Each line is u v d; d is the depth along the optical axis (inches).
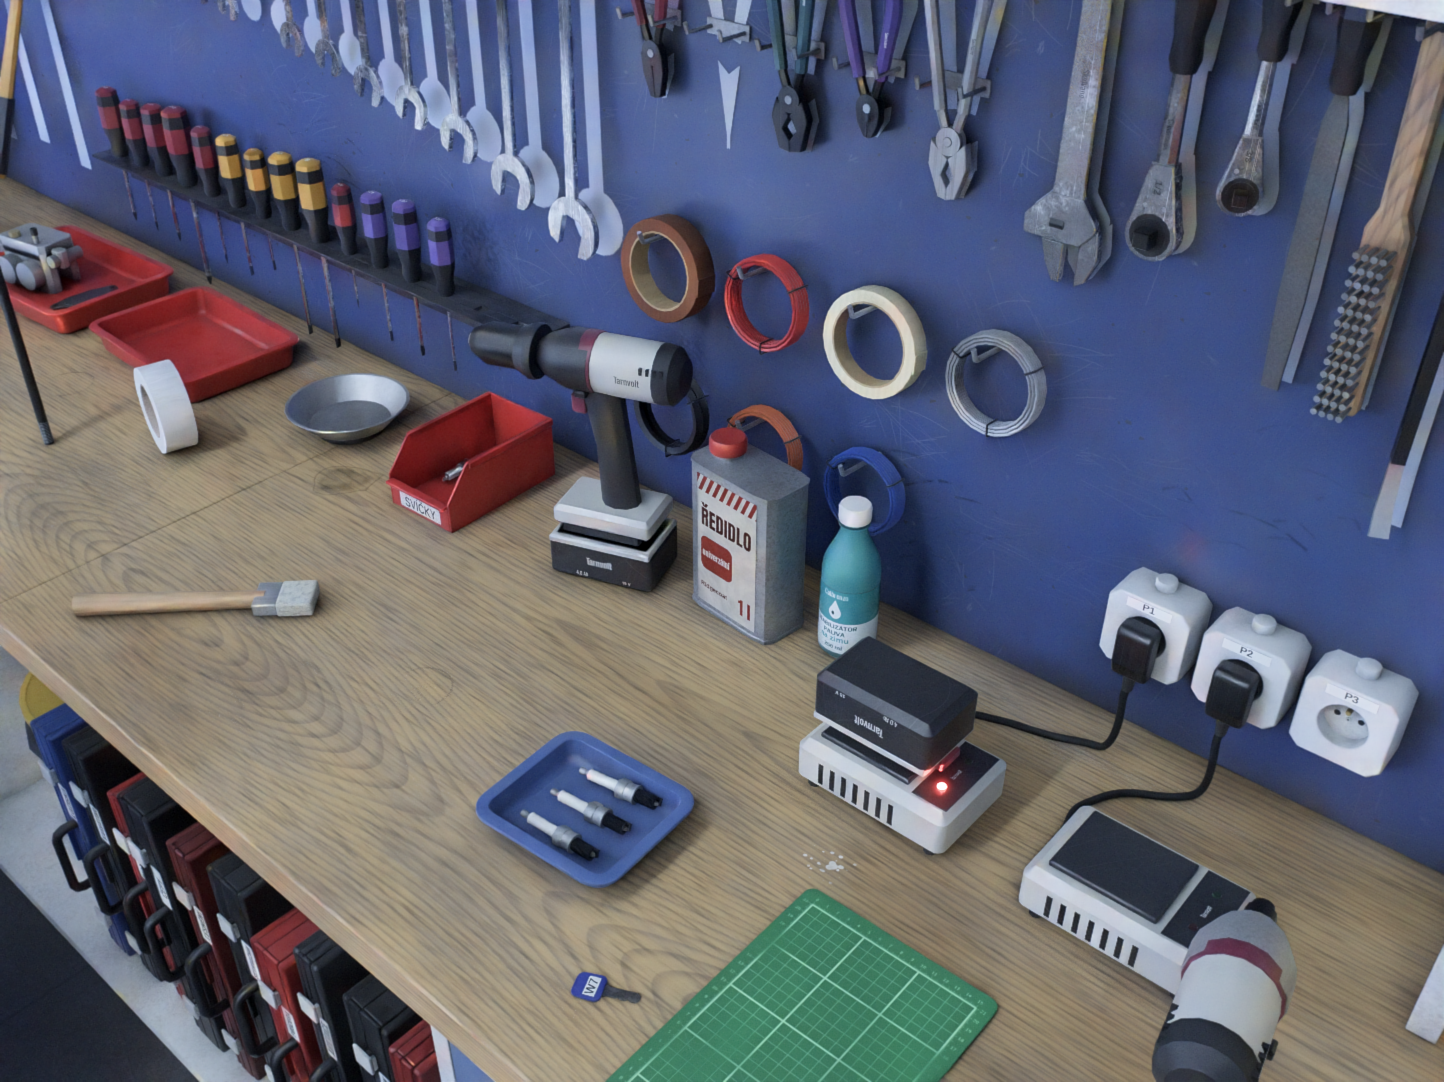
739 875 43.98
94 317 76.29
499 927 42.23
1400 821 44.15
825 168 48.18
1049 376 45.76
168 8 72.29
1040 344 45.45
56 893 83.16
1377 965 41.07
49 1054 80.33
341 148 67.26
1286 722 45.44
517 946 41.64
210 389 69.27
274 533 59.76
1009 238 44.48
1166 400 43.24
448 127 58.72
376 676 51.94
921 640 53.82
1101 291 43.10
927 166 45.35
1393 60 34.66
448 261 62.53
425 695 51.06
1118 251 42.11
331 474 63.74
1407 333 37.39
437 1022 40.54
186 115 73.63
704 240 52.90
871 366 50.75
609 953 41.44
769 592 52.21
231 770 47.77
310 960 57.59
